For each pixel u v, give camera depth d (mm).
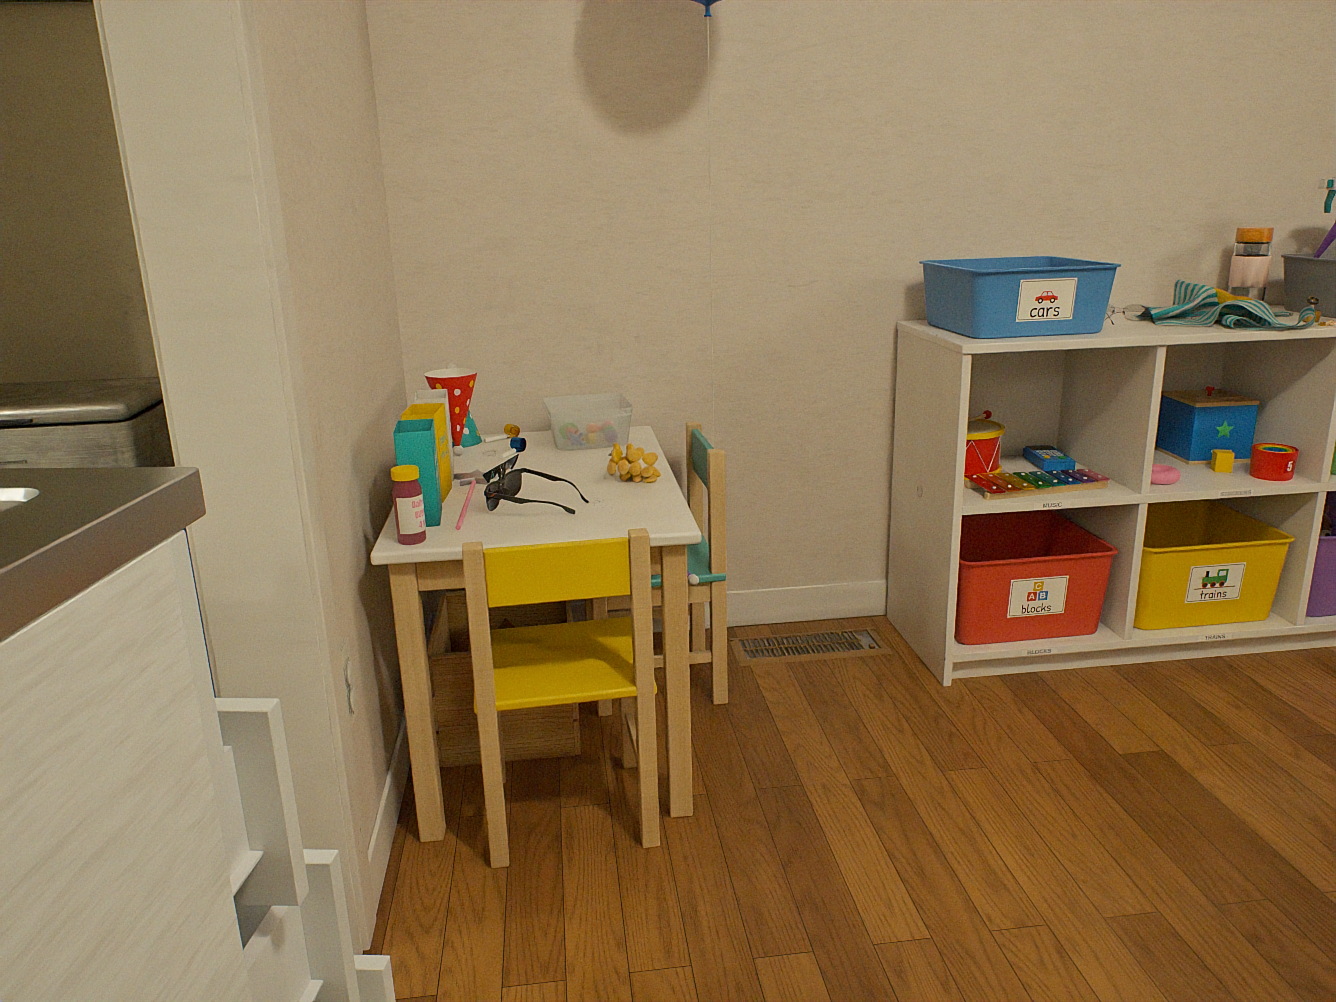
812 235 2136
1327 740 1833
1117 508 2084
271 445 1161
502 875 1527
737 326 2172
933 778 1747
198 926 534
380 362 1826
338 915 723
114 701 464
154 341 1118
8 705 397
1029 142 2138
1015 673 2111
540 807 1693
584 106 2005
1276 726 1883
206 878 543
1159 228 2229
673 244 2105
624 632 1686
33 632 411
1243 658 2151
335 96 1562
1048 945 1360
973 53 2071
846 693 2046
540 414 2172
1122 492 2014
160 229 1080
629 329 2144
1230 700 1980
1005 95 2104
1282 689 2018
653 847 1583
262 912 725
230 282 1104
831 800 1692
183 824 520
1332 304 2058
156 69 1036
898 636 2296
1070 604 2079
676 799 1644
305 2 1392
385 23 1917
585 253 2087
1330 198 2092
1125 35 2100
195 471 534
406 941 1397
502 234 2055
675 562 1524
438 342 2101
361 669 1493
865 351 2224
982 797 1690
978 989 1289
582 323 2128
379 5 1907
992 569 2022
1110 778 1734
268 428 1155
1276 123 2194
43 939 416
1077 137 2148
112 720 462
